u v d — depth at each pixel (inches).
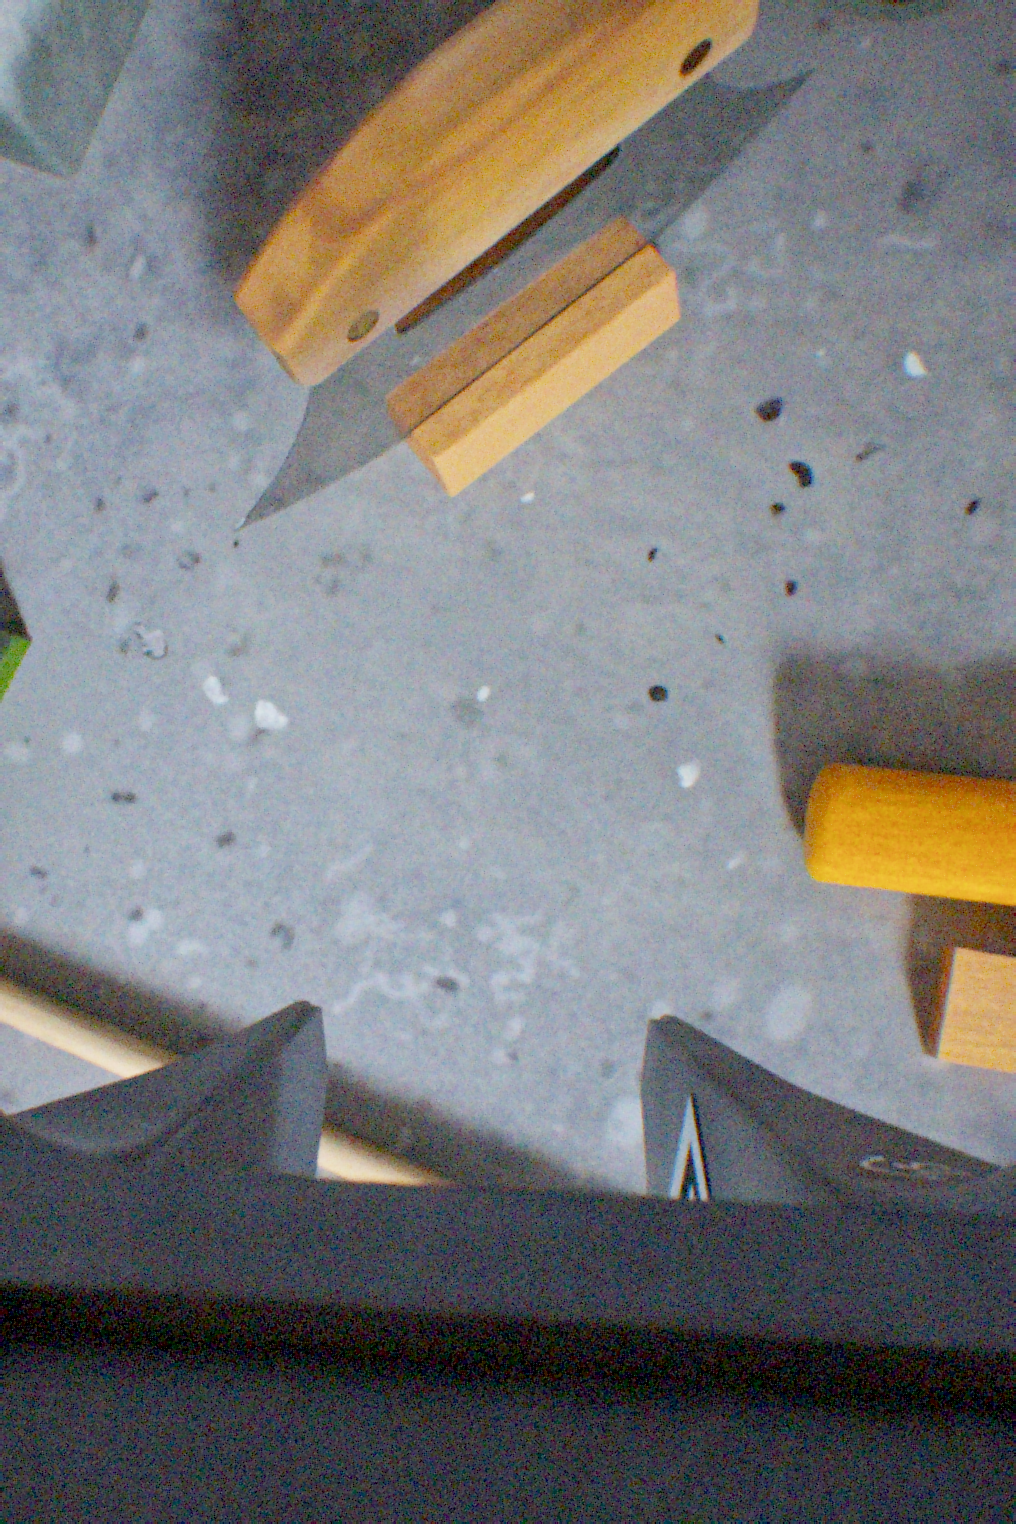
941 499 15.02
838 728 15.05
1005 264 15.02
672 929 15.27
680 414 15.54
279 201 16.47
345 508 16.11
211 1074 4.34
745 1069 4.56
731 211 15.55
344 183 11.18
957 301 15.09
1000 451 14.94
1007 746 14.75
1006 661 14.82
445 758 15.80
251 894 16.10
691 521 15.46
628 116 11.74
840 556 15.17
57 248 16.92
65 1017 15.96
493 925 15.61
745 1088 4.26
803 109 15.47
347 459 14.80
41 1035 16.02
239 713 16.24
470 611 15.83
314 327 11.60
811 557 15.22
